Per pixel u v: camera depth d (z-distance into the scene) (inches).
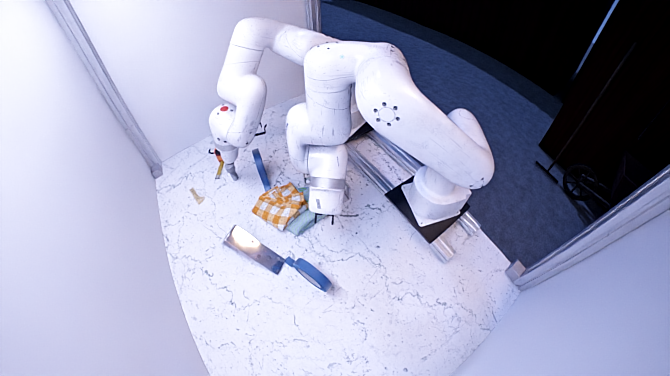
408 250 22.61
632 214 7.53
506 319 16.07
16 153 6.07
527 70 124.19
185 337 16.04
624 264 6.71
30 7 7.44
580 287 9.31
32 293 4.90
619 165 46.85
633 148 43.21
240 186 27.97
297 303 19.89
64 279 6.97
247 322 18.65
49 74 9.43
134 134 24.63
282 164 29.81
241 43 16.02
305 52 16.34
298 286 20.87
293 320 18.92
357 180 27.96
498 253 21.42
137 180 22.64
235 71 17.27
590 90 50.47
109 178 16.03
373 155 30.25
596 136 54.86
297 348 17.35
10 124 5.89
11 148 5.80
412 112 10.46
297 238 23.84
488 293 19.01
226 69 17.29
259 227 24.64
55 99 9.93
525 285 17.64
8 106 5.84
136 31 17.53
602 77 44.75
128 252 14.76
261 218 24.84
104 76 17.24
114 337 8.37
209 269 21.68
